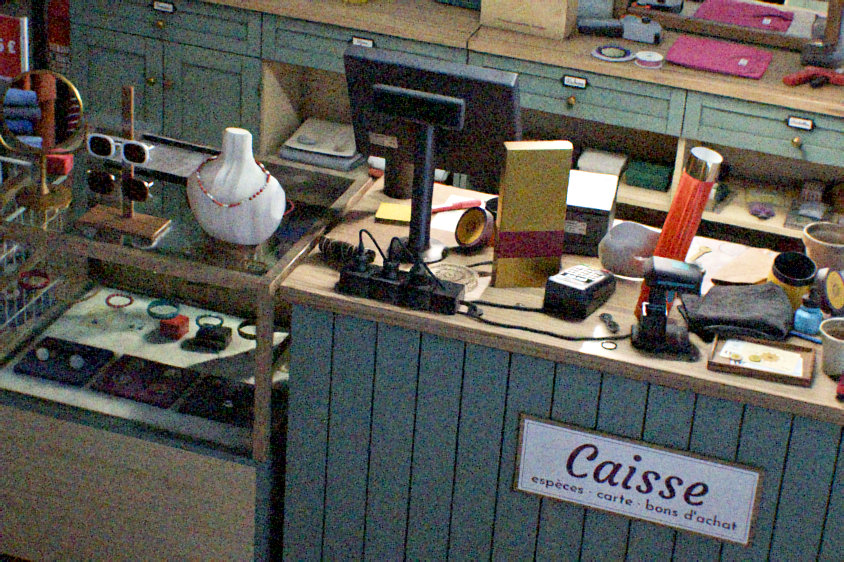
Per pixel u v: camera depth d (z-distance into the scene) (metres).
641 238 3.813
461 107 3.682
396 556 3.976
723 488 3.644
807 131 4.918
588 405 3.674
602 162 5.258
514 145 3.698
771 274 3.798
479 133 3.817
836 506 3.587
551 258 3.810
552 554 3.845
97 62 5.536
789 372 3.570
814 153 4.929
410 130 3.851
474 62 5.137
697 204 3.702
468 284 3.803
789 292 3.781
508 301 3.770
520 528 3.844
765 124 4.948
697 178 3.676
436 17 5.237
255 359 3.872
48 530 4.247
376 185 4.221
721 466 3.626
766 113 4.927
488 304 3.745
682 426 3.625
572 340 3.645
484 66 5.140
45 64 5.831
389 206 4.107
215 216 3.845
